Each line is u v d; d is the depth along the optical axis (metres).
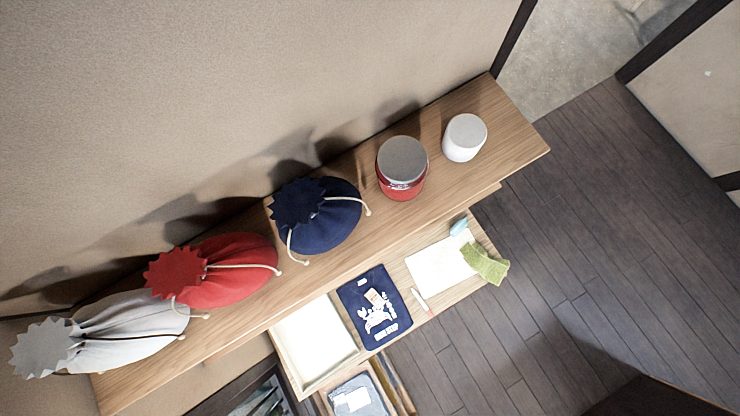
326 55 0.377
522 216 2.097
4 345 0.492
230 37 0.290
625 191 2.098
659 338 1.879
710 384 1.808
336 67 0.406
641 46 2.347
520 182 2.153
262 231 0.618
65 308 0.599
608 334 1.899
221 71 0.317
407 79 0.531
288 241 0.471
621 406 1.700
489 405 1.884
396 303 1.238
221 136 0.404
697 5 1.680
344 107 0.502
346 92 0.468
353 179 0.633
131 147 0.341
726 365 1.826
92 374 0.572
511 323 1.944
